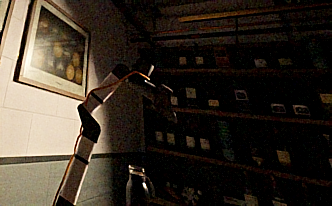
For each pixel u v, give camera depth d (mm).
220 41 2393
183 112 2215
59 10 1538
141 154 2349
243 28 2326
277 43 2080
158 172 2186
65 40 1548
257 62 2019
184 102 2320
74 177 759
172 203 1620
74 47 1629
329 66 1763
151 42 2686
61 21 1551
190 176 2039
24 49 1191
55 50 1431
